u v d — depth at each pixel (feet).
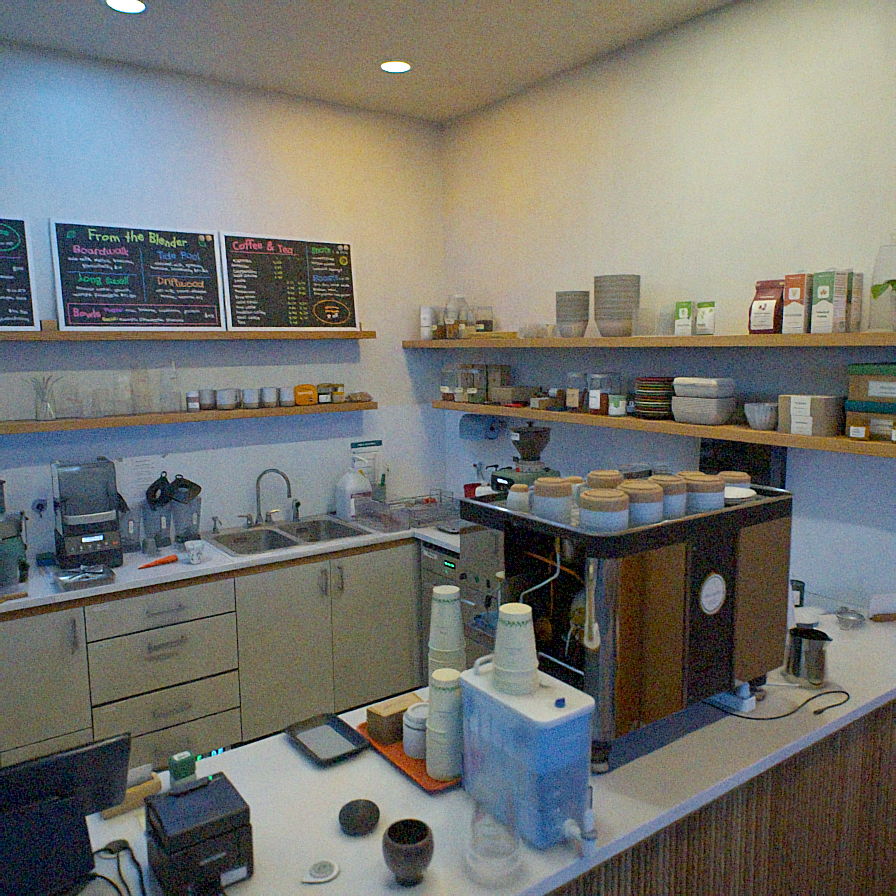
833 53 8.498
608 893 4.863
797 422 8.212
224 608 10.788
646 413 9.955
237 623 10.922
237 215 12.378
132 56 10.973
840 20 8.410
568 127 11.810
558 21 9.927
